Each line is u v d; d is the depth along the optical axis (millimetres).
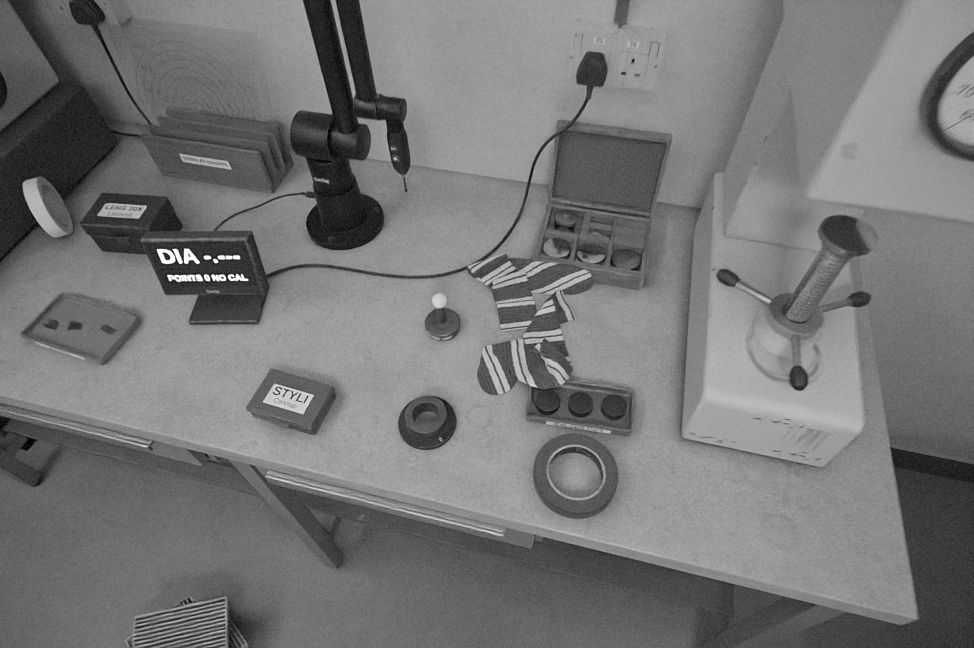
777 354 786
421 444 864
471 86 1082
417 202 1190
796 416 753
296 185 1228
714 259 882
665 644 1461
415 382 937
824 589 744
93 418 912
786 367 781
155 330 1008
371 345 981
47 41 1246
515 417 897
